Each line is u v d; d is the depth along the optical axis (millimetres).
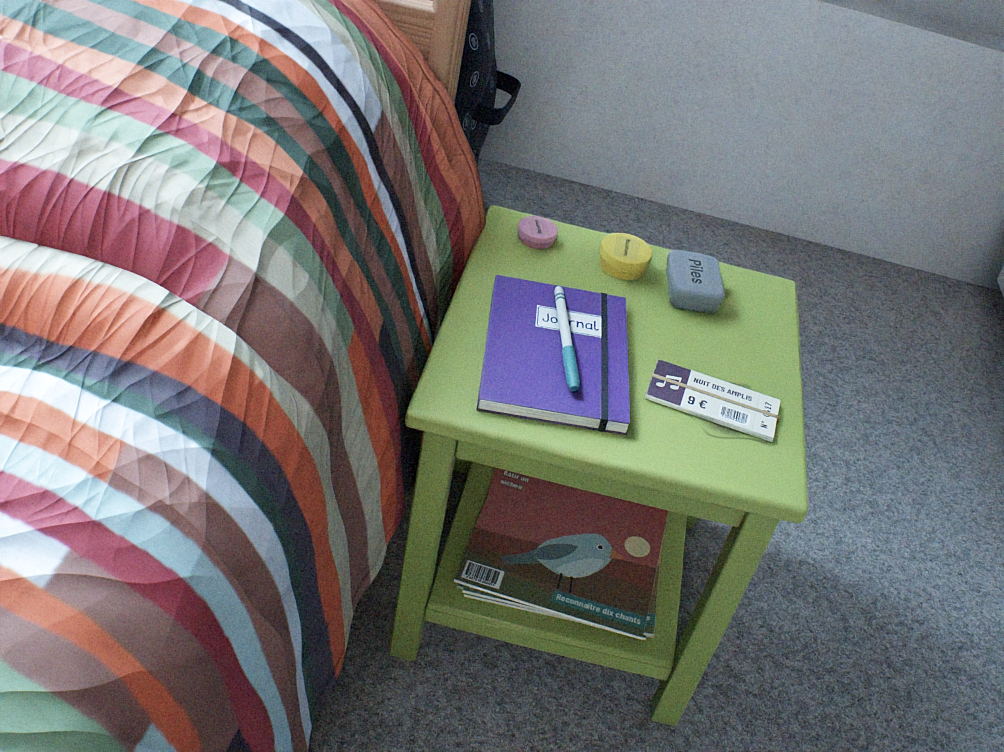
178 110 738
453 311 992
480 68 1325
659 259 1130
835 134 1849
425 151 999
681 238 1893
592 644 1033
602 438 888
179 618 548
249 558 611
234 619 589
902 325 1796
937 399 1640
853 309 1809
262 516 631
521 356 935
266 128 774
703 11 1770
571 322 988
